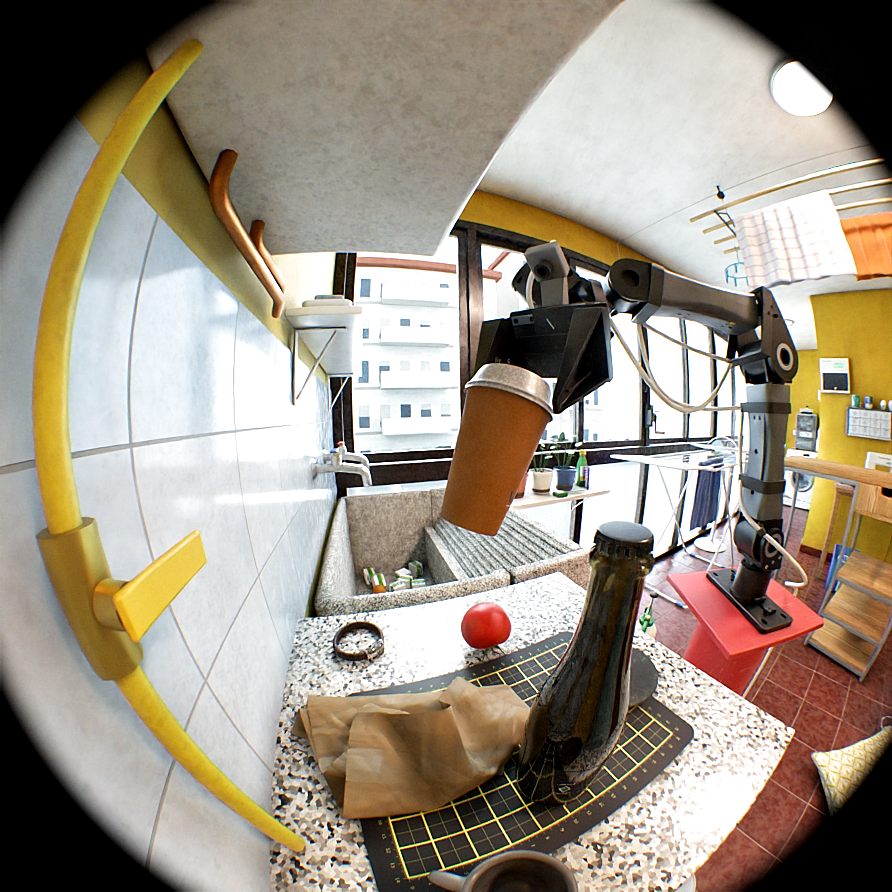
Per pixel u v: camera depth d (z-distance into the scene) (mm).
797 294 1296
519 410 201
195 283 131
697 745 130
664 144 635
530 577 575
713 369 2149
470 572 859
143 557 88
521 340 295
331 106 81
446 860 78
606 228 1438
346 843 82
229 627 163
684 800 84
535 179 1090
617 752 154
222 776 56
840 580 575
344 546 875
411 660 303
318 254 644
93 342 54
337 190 160
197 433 159
